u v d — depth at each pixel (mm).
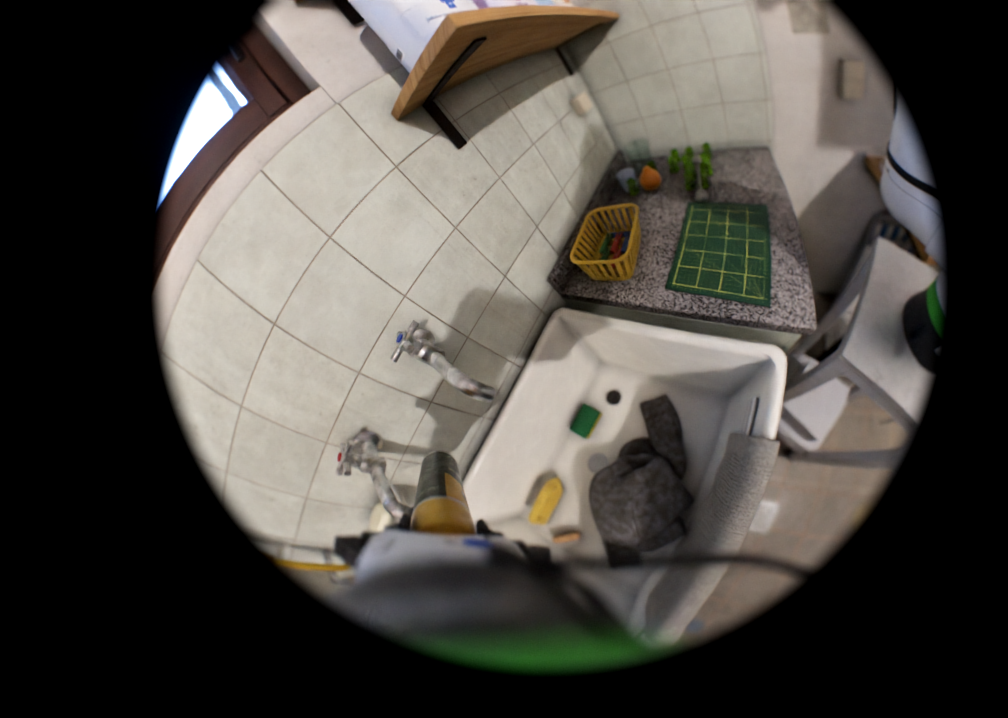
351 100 206
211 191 82
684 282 431
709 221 478
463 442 416
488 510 410
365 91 217
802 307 259
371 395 279
